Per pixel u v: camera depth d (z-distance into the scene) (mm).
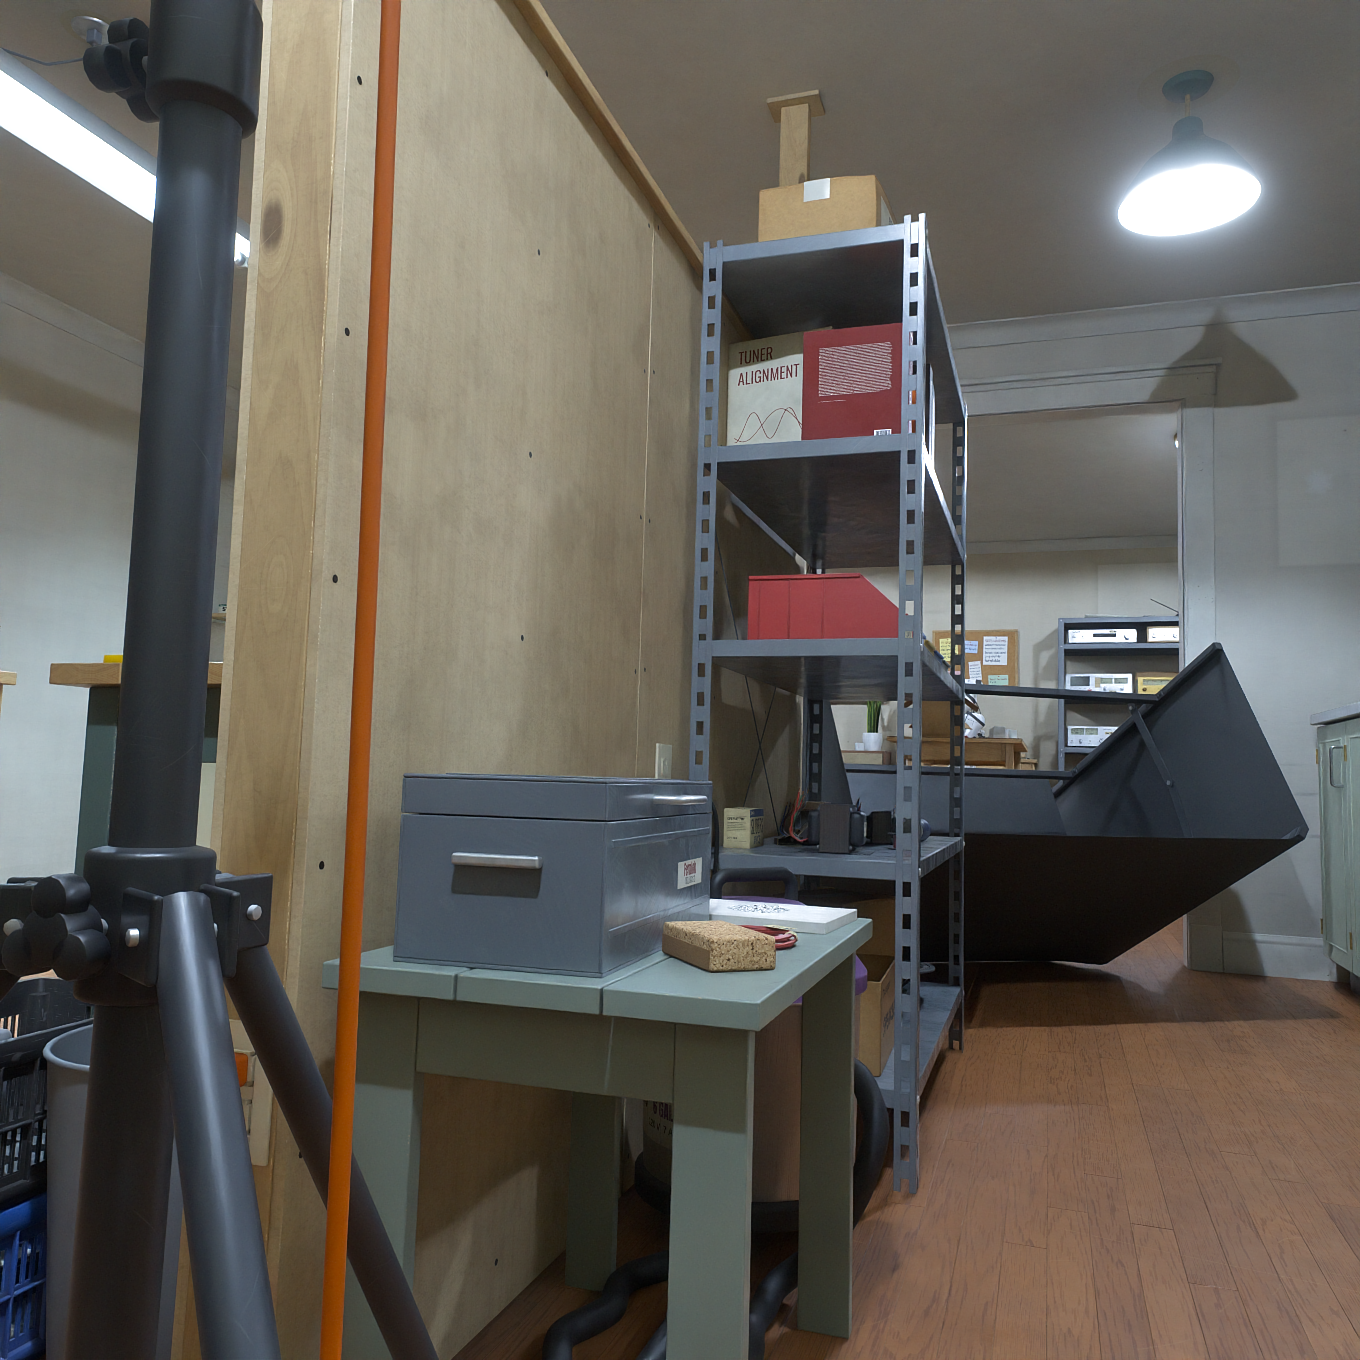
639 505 1736
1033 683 8203
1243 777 3412
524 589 1355
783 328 2256
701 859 1195
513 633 1327
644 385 1758
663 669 1843
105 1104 429
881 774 3933
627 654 1686
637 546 1727
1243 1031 2995
